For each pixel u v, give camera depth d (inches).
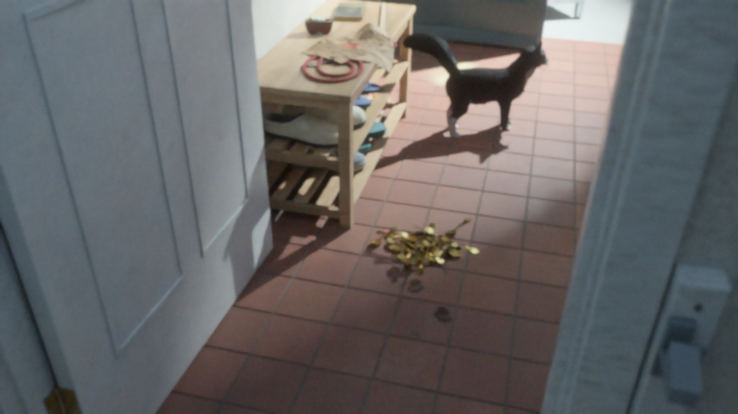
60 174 40.82
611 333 26.05
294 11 91.88
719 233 23.35
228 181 63.30
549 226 82.21
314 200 86.70
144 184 49.77
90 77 42.03
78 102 41.34
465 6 135.83
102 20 42.26
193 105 54.79
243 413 57.48
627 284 24.69
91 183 43.81
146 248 51.45
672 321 23.78
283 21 88.44
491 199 87.39
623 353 26.42
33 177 38.67
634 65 22.29
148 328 53.64
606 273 24.67
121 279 48.89
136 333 51.75
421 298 70.51
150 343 54.32
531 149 99.42
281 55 81.39
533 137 102.87
